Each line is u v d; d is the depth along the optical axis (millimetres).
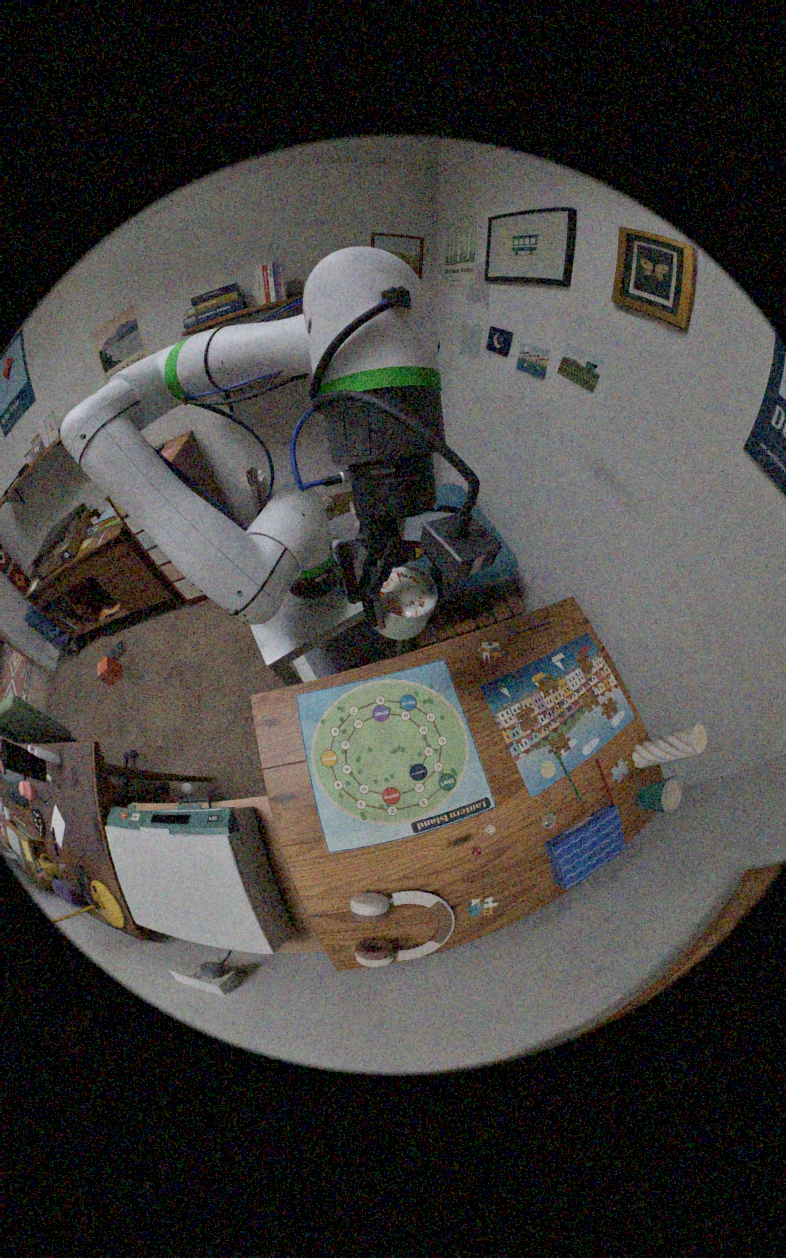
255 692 1264
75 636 1180
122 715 1097
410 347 142
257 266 442
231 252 373
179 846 312
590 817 394
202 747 1083
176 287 395
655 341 240
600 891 266
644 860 265
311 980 190
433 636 986
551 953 162
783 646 162
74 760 360
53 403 384
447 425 1293
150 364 215
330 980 197
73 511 926
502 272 453
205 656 1354
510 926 298
